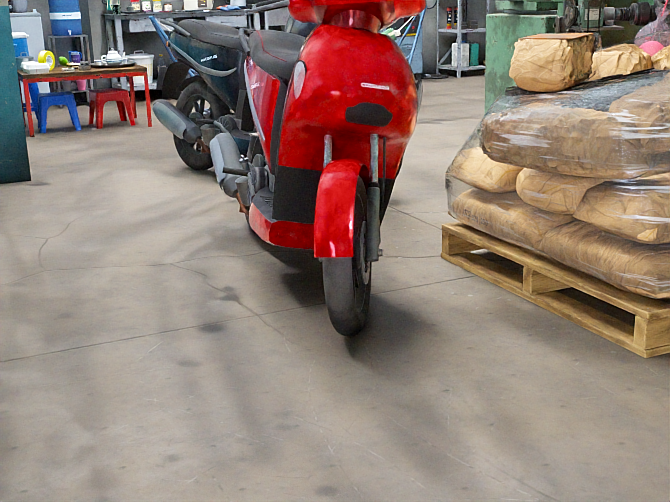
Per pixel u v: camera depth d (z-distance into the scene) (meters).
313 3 2.833
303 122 2.716
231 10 8.517
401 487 1.898
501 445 2.057
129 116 7.005
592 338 2.647
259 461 2.018
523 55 2.907
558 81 2.847
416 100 2.764
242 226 3.989
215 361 2.562
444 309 2.914
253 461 2.019
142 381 2.446
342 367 2.497
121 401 2.332
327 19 2.852
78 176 5.160
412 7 2.858
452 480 1.919
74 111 6.819
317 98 2.659
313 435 2.126
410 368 2.478
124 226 4.047
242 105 4.097
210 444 2.099
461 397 2.298
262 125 3.357
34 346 2.710
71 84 8.306
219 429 2.169
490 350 2.582
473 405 2.253
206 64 4.859
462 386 2.359
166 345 2.687
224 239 3.793
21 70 6.823
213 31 4.916
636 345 2.526
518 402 2.262
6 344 2.732
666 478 1.906
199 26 4.927
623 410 2.206
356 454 2.035
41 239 3.874
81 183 4.972
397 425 2.162
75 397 2.363
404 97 2.704
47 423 2.226
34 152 5.966
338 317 2.521
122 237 3.869
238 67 4.713
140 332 2.795
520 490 1.875
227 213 4.225
